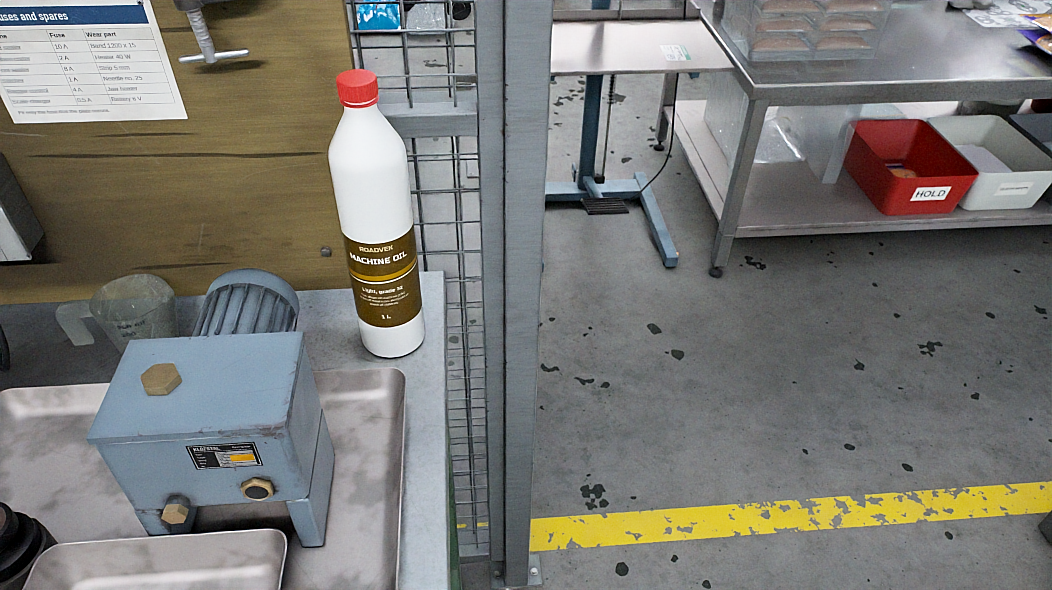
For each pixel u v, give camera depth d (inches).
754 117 77.06
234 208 30.43
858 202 91.32
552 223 100.16
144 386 21.34
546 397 76.61
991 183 87.12
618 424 74.07
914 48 81.03
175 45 25.72
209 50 24.59
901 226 89.13
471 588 60.79
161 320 30.24
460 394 76.72
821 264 94.34
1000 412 76.11
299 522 24.09
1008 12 89.88
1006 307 88.61
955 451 72.24
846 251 96.52
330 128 28.40
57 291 32.48
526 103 31.45
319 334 33.33
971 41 82.82
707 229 99.72
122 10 24.71
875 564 63.02
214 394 21.62
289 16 25.41
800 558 63.33
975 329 85.58
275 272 32.89
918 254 96.29
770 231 87.76
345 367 31.82
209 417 20.97
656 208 99.89
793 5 75.16
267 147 28.69
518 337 41.03
